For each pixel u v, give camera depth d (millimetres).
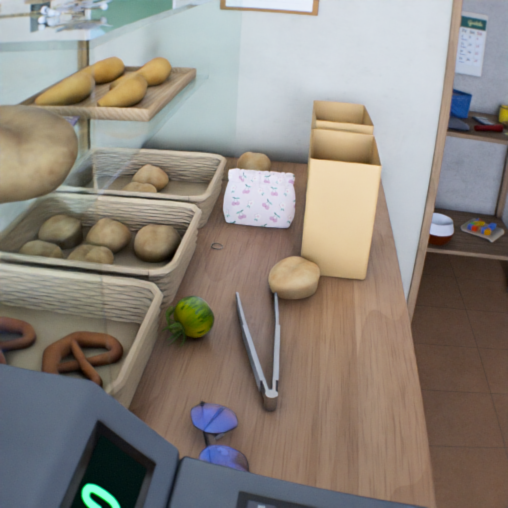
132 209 1090
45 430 356
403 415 722
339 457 657
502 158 3046
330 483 621
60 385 396
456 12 1293
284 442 675
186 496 395
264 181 1141
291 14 1352
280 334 866
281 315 909
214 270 1016
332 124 1129
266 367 798
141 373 759
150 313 767
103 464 360
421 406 738
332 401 743
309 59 1399
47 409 373
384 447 672
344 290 982
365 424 707
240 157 1402
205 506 391
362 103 1435
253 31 1381
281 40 1385
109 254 943
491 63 2822
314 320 902
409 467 643
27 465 327
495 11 2692
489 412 2063
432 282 2896
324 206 961
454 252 2766
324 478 627
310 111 1459
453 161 3090
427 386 2196
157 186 1254
